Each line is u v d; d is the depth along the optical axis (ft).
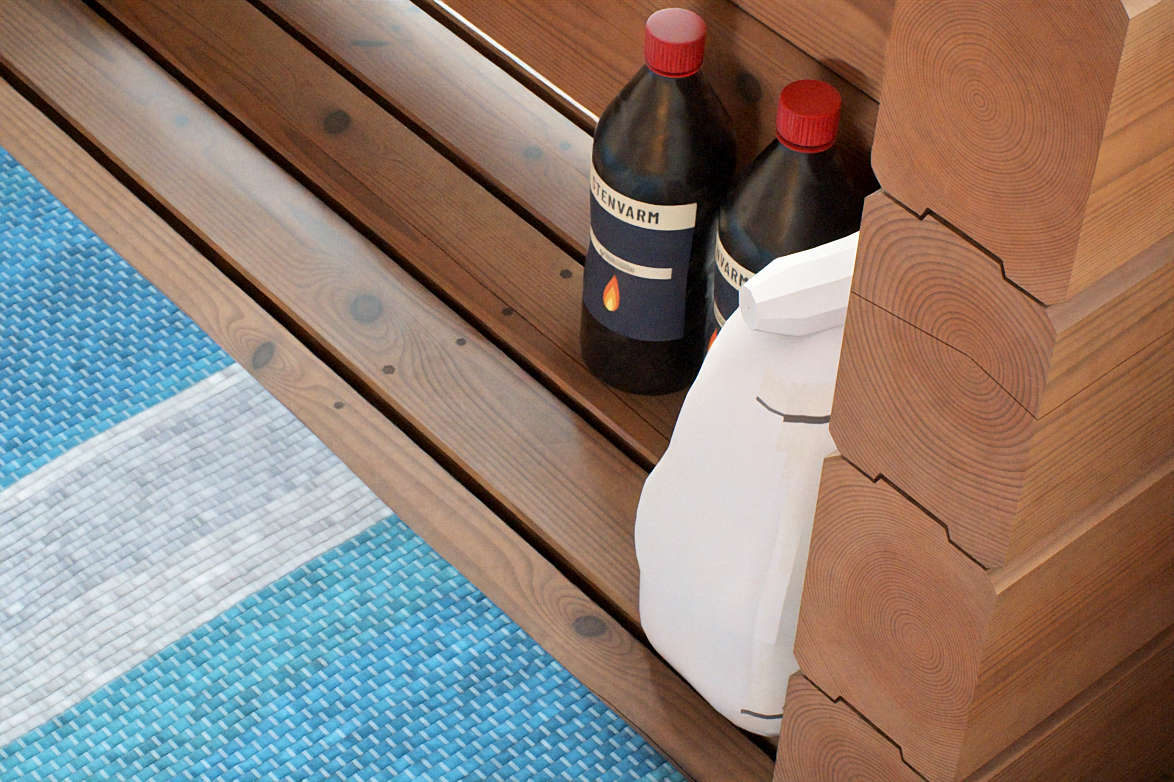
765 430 4.719
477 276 6.248
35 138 6.561
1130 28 3.458
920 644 4.412
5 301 6.120
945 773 4.520
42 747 5.240
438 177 6.490
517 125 6.636
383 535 5.647
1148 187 3.749
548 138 6.604
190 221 6.359
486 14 6.441
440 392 5.978
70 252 6.240
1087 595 4.447
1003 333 3.907
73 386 5.934
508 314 6.158
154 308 6.114
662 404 5.969
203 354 6.014
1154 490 4.385
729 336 4.769
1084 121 3.588
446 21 6.960
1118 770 5.043
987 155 3.766
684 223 5.626
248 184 6.455
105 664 5.389
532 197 6.449
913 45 3.785
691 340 5.880
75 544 5.611
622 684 5.414
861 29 5.414
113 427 5.850
